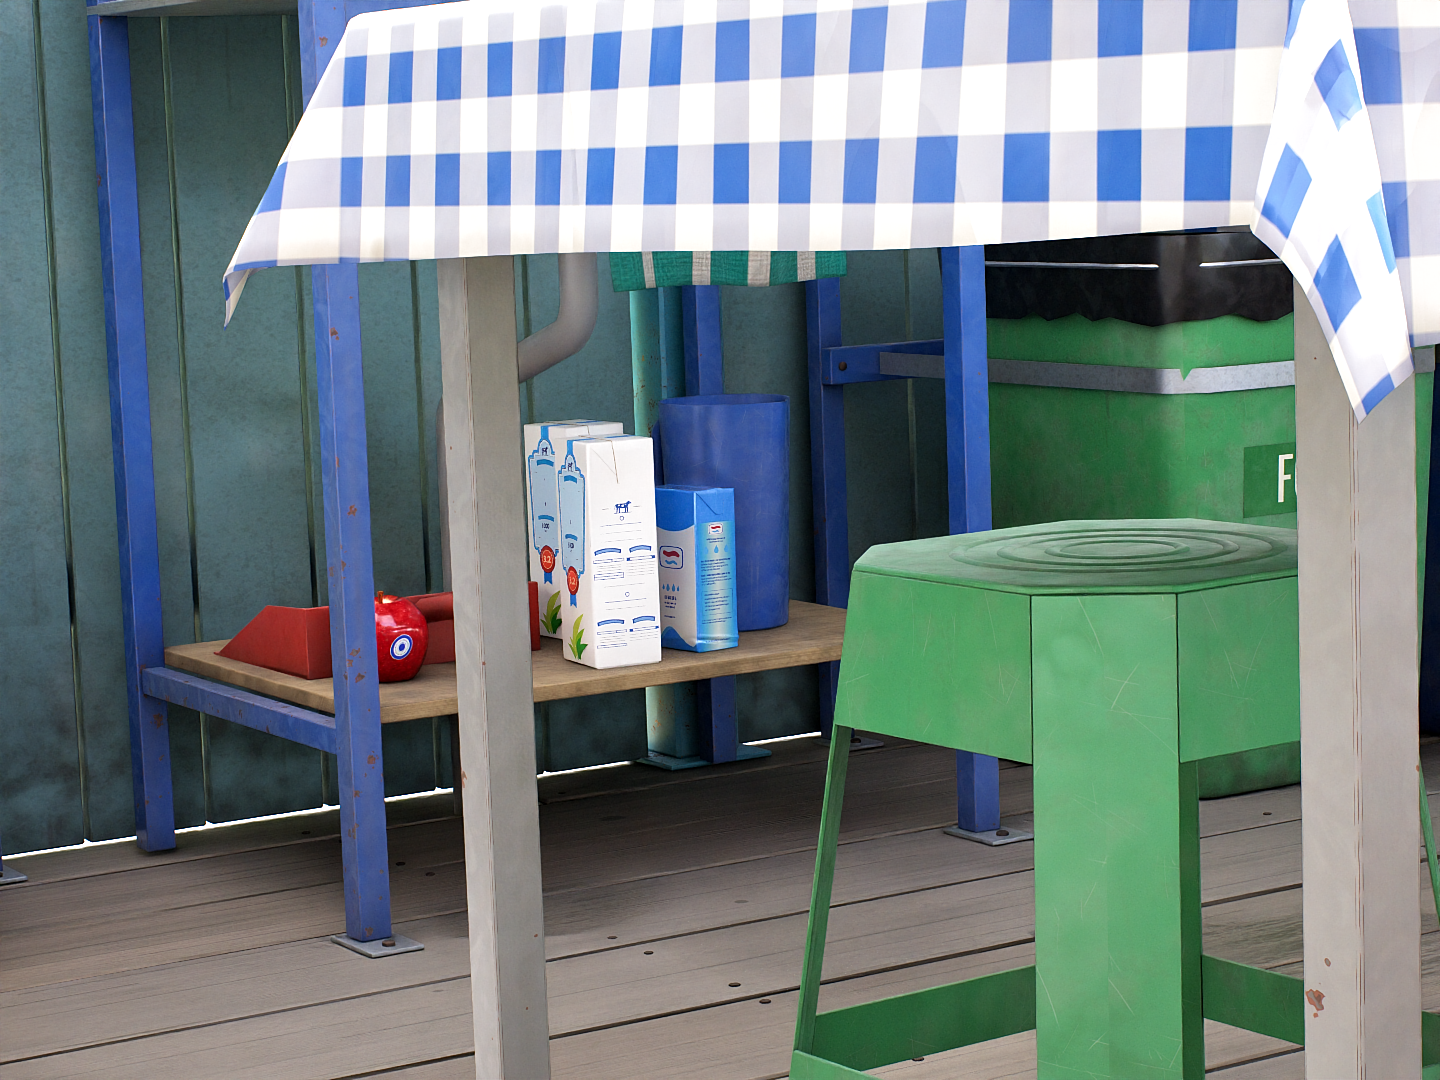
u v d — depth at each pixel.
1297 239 1.014
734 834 3.184
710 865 3.058
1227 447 3.209
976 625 1.614
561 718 3.506
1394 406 1.116
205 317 3.248
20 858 3.200
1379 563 1.119
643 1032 2.494
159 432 3.232
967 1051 2.408
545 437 3.117
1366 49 1.058
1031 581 1.599
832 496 3.599
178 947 2.813
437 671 2.976
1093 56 1.147
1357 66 1.040
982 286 3.073
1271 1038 2.410
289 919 2.901
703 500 3.013
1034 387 3.367
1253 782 3.283
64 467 3.191
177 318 3.249
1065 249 3.275
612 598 2.947
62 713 3.203
